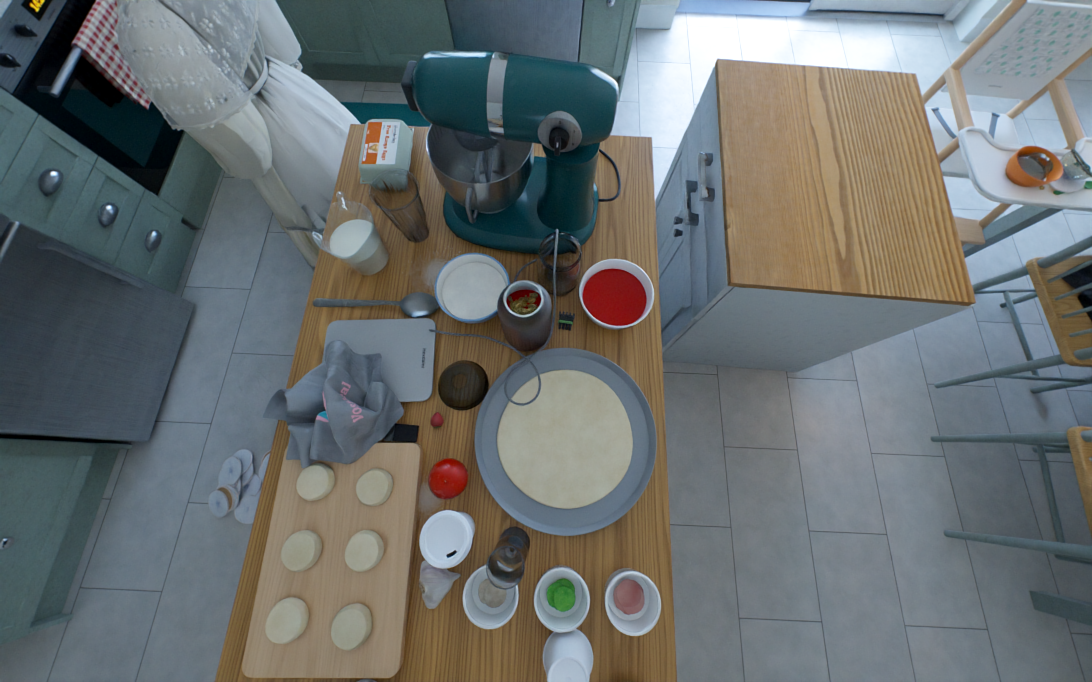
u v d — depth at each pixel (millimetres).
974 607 1492
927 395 1733
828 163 1136
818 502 1597
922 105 1206
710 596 1493
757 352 1536
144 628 1443
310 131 1203
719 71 1236
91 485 1532
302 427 715
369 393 736
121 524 1545
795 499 1599
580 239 877
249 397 1698
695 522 1569
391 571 687
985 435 1491
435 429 780
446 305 813
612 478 745
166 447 1633
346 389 728
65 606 1461
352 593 677
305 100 1176
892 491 1612
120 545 1523
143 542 1527
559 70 602
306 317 847
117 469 1605
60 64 1326
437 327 843
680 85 2254
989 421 1702
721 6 2444
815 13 2435
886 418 1701
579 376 803
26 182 1261
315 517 712
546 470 748
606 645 675
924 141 1164
